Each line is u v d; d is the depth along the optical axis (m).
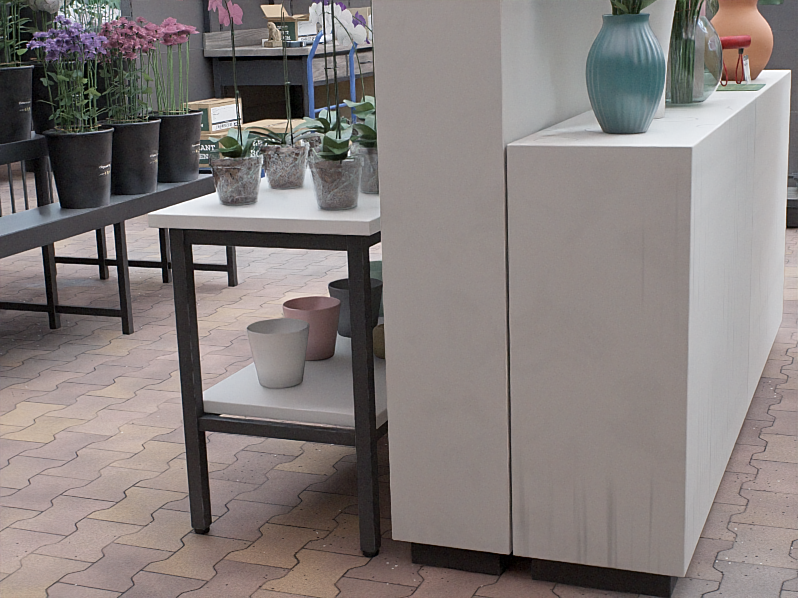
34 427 3.580
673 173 2.235
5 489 3.126
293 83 7.602
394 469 2.572
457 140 2.366
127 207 4.467
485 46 2.306
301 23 7.977
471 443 2.496
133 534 2.833
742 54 3.579
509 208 2.359
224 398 2.786
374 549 2.665
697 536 2.536
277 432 2.693
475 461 2.502
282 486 3.082
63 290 5.299
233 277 5.243
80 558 2.720
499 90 2.315
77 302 5.075
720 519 2.802
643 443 2.367
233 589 2.551
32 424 3.607
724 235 2.683
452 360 2.471
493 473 2.493
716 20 3.623
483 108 2.334
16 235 3.912
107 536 2.828
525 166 2.330
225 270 5.255
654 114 2.426
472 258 2.408
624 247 2.296
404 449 2.553
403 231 2.447
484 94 2.327
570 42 2.759
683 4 2.864
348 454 3.282
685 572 2.405
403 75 2.376
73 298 5.147
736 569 2.561
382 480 3.097
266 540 2.777
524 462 2.464
